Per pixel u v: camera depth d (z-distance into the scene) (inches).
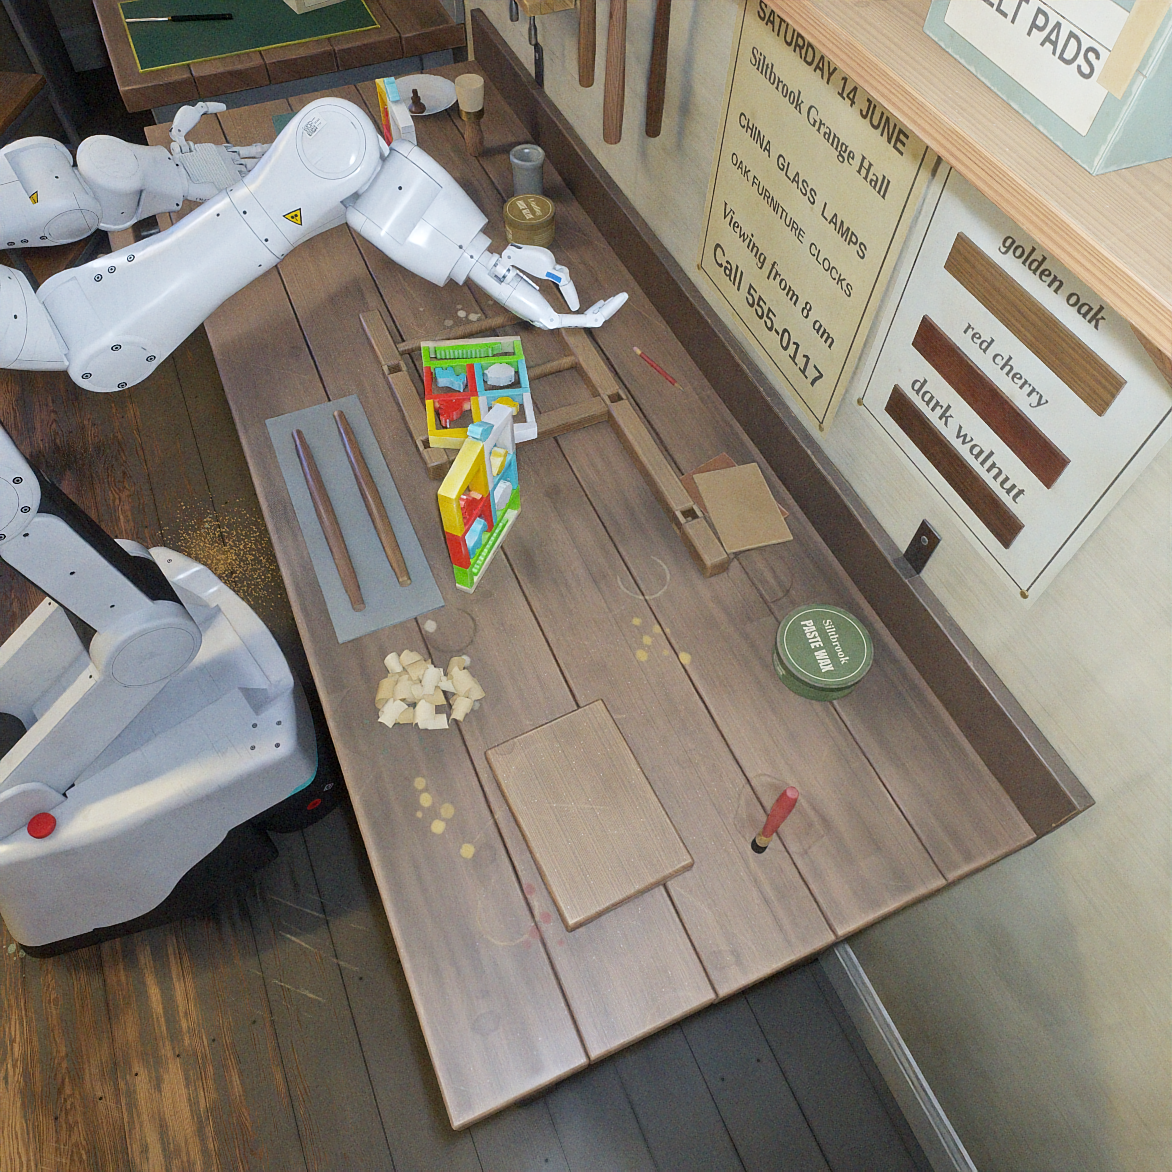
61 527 45.10
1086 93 17.37
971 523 34.28
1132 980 34.75
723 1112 60.34
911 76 19.84
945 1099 54.60
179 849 59.40
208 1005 63.49
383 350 49.12
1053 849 36.59
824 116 34.28
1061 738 33.88
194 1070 61.25
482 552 42.31
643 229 51.71
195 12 70.32
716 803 36.55
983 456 32.44
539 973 32.90
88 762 56.90
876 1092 61.12
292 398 48.77
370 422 47.88
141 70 65.43
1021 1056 44.49
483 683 39.41
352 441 45.79
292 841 70.00
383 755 37.49
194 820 58.38
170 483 89.60
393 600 41.47
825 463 42.07
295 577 42.34
